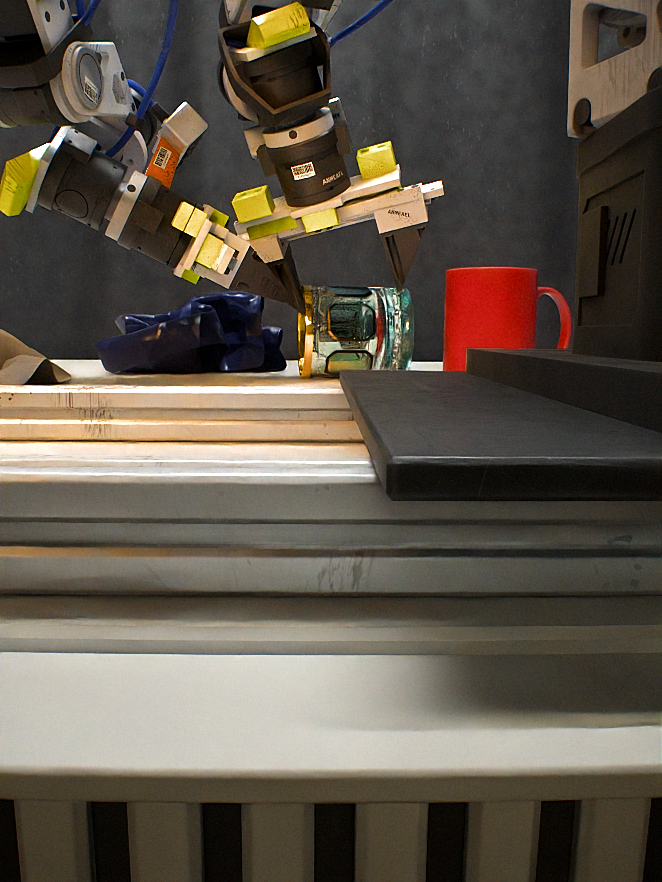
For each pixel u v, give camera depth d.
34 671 0.100
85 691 0.095
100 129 0.599
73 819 0.080
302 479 0.118
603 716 0.090
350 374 0.289
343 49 1.049
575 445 0.111
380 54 1.052
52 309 1.098
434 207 1.092
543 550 0.121
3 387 0.298
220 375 0.724
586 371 0.163
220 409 0.289
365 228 1.085
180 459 0.131
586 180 0.225
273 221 0.643
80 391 0.287
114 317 1.087
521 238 1.083
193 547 0.120
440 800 0.079
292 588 0.120
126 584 0.119
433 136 1.076
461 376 0.283
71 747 0.082
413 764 0.080
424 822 0.081
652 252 0.180
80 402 0.287
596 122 0.212
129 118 0.585
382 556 0.120
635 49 0.195
